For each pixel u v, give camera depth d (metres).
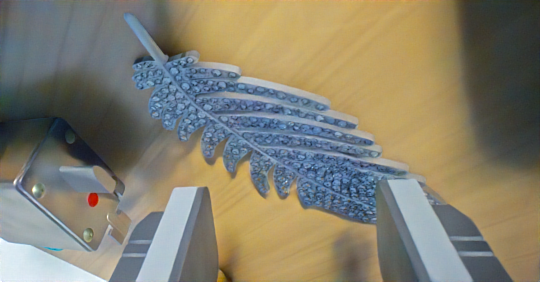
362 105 0.118
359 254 0.174
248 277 0.223
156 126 0.154
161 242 0.084
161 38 0.123
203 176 0.168
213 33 0.116
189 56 0.116
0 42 0.147
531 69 0.096
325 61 0.111
